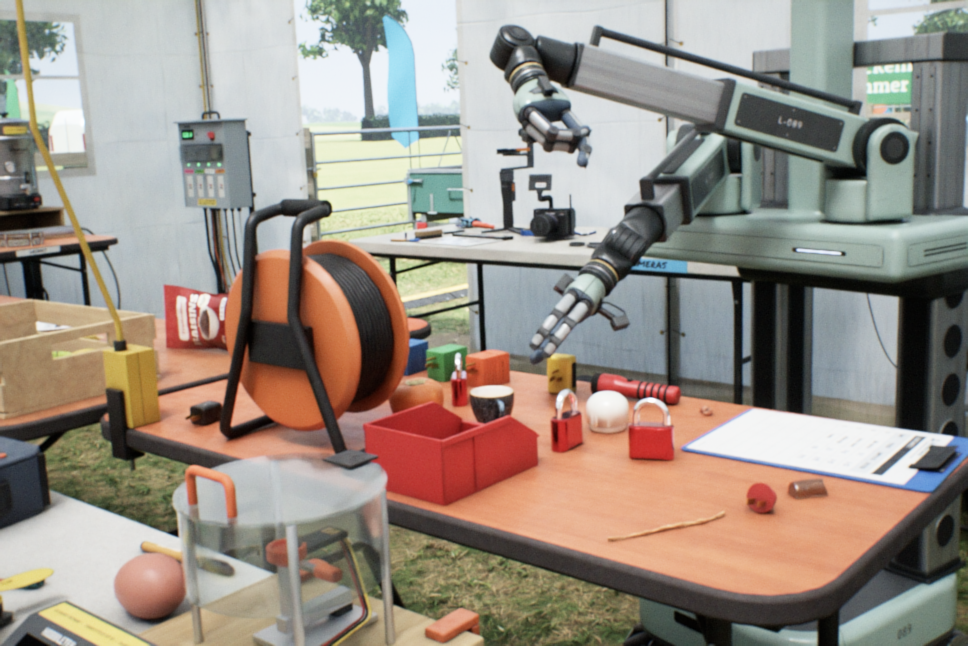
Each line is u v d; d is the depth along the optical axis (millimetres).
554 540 1118
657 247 2131
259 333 1454
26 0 5198
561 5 4423
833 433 1436
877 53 1982
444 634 873
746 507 1190
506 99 4685
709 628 1157
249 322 1450
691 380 4306
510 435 1316
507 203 4266
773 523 1140
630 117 4294
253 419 1573
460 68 4820
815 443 1396
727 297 4144
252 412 1683
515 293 4829
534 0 4504
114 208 5655
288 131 5651
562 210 3917
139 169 5750
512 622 2520
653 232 1745
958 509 2096
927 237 1755
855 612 1940
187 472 819
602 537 1121
